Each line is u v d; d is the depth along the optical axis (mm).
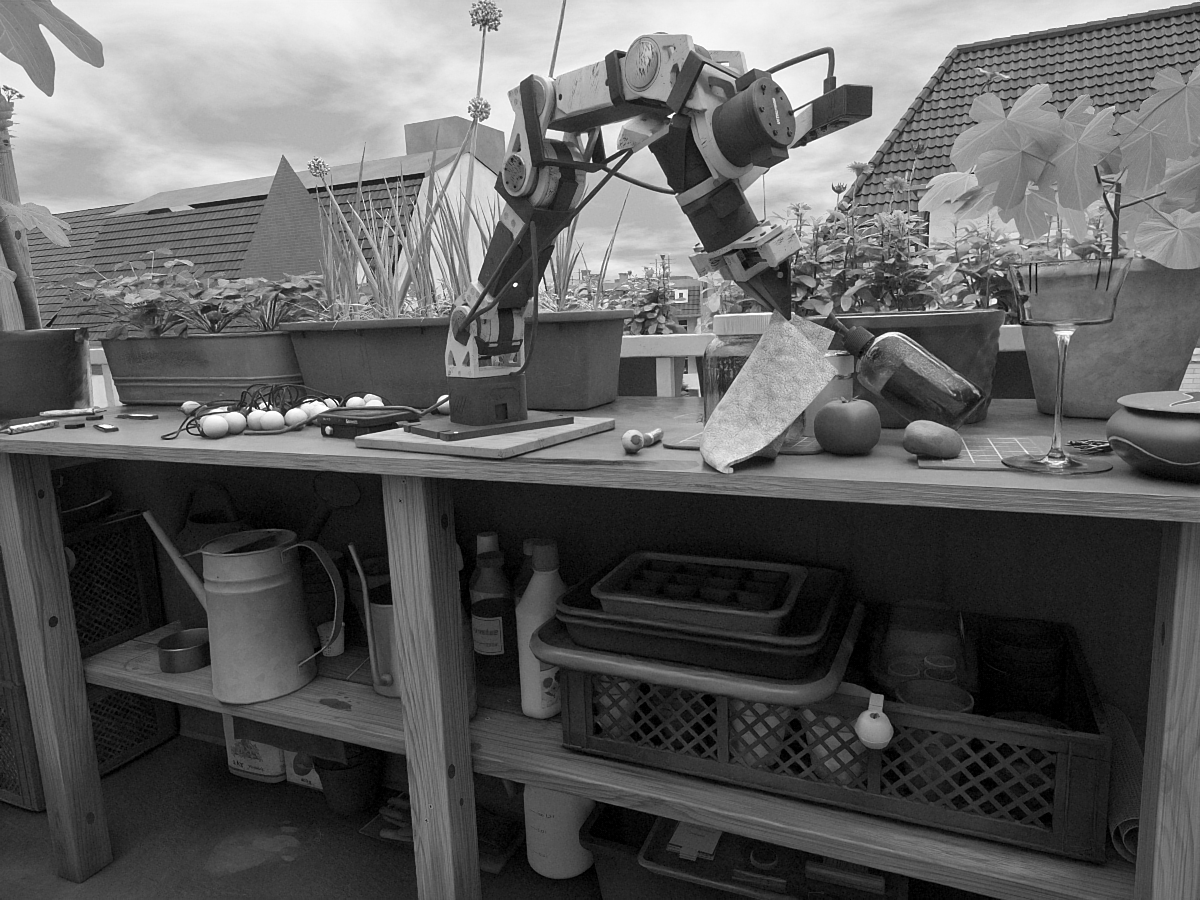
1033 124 928
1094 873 786
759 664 902
